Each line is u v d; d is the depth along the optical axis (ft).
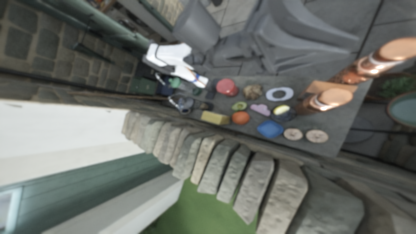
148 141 1.821
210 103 2.410
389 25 2.802
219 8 5.822
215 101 2.377
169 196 5.013
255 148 1.482
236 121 1.781
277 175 0.916
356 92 1.324
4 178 1.459
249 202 0.985
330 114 1.422
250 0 4.920
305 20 0.376
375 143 2.724
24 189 2.091
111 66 4.992
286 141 1.639
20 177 1.559
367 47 2.958
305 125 1.543
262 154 1.263
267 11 0.366
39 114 1.518
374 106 2.790
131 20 8.148
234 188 1.097
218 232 4.418
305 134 1.528
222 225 4.362
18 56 3.260
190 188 5.387
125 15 7.852
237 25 5.138
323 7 3.536
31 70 3.498
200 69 0.875
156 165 4.753
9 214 2.034
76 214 2.920
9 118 1.353
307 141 1.514
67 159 1.890
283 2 0.339
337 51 0.387
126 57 5.345
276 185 0.909
